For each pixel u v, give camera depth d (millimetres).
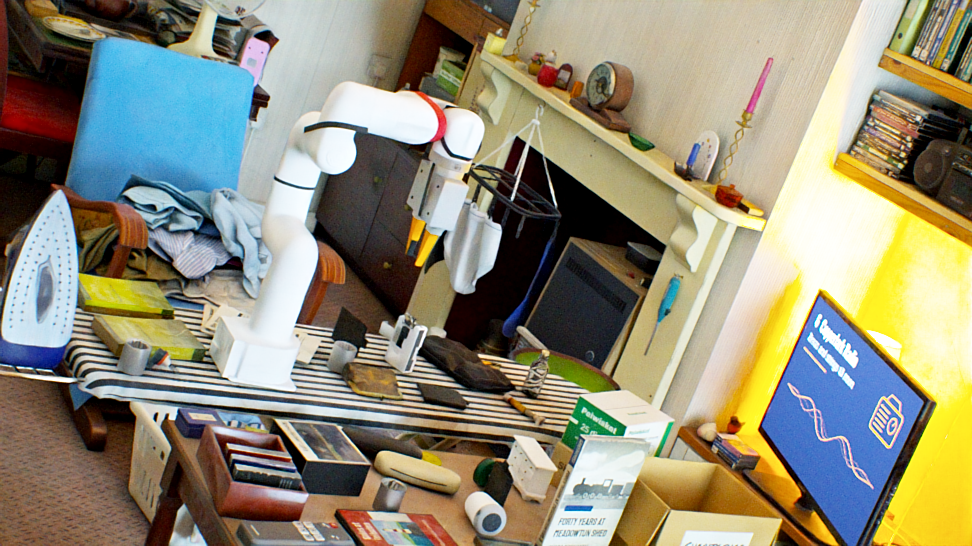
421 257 2903
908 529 4154
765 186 4140
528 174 5298
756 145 4197
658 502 2748
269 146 6378
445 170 2854
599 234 5515
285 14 6176
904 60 3974
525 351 4416
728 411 4327
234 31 6112
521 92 5164
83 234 4498
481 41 5725
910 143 3948
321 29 6270
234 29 5549
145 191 4301
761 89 4149
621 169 4631
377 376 3019
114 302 2903
